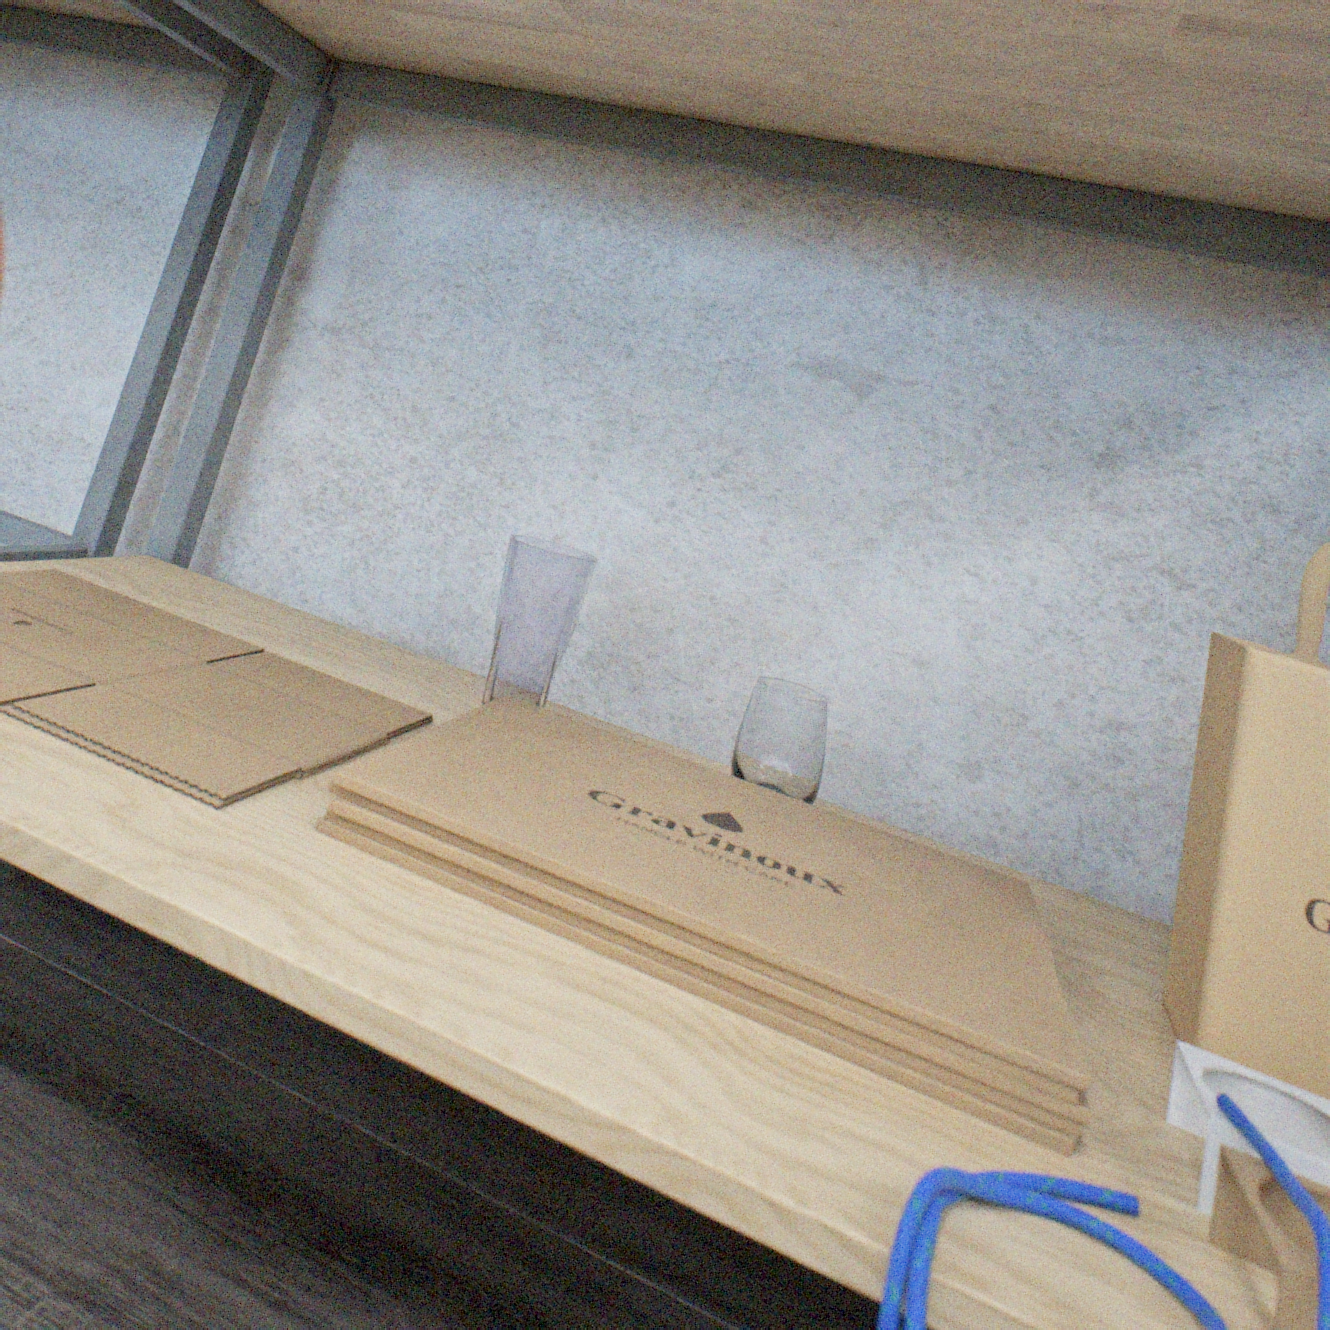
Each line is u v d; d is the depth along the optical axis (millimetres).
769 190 1324
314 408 1411
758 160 1251
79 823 611
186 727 775
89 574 1150
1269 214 1090
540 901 639
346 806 677
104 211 1588
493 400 1348
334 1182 706
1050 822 1072
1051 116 996
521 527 1295
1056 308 1198
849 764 1134
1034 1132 548
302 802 719
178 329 1415
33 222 1619
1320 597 807
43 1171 653
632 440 1287
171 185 1568
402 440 1366
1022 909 773
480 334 1376
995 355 1203
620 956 618
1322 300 1130
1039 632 1119
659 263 1337
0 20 1634
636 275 1341
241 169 1476
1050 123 1013
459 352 1377
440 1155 757
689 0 955
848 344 1249
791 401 1249
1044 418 1172
